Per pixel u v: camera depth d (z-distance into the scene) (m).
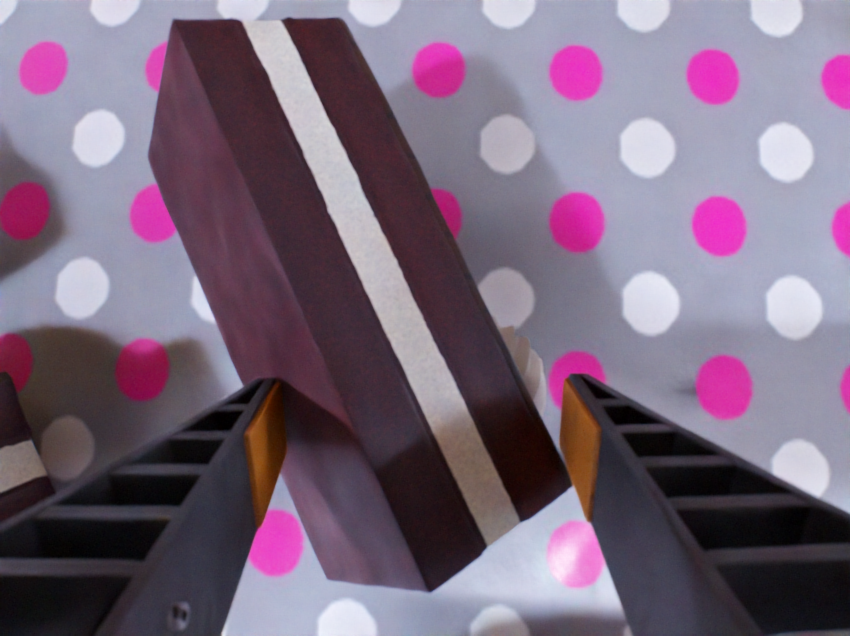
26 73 0.183
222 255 0.131
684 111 0.176
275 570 0.162
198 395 0.169
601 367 0.167
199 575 0.078
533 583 0.160
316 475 0.122
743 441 0.164
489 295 0.170
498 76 0.179
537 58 0.179
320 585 0.162
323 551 0.135
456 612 0.160
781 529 0.078
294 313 0.107
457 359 0.117
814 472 0.162
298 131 0.118
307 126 0.119
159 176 0.147
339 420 0.105
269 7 0.183
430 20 0.181
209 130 0.114
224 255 0.130
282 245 0.107
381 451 0.102
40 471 0.130
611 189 0.173
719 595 0.060
